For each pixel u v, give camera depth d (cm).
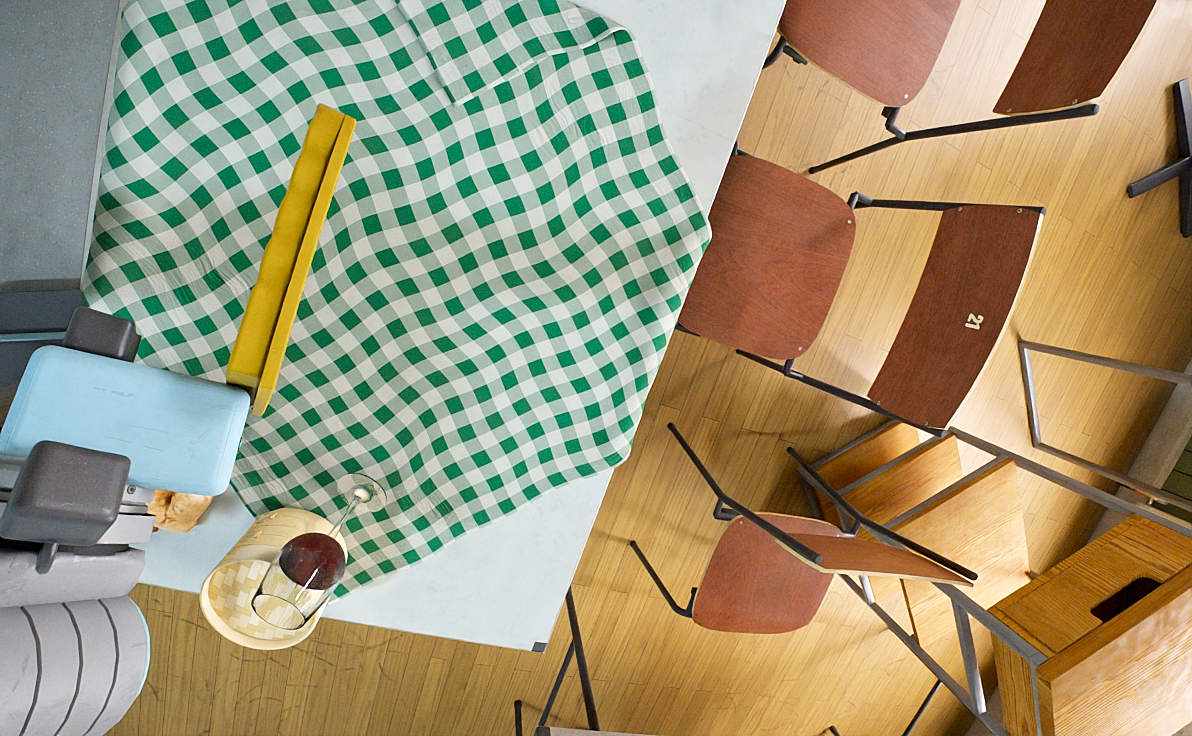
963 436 155.0
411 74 62.2
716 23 67.2
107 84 110.5
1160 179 171.6
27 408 18.4
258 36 57.7
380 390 73.1
